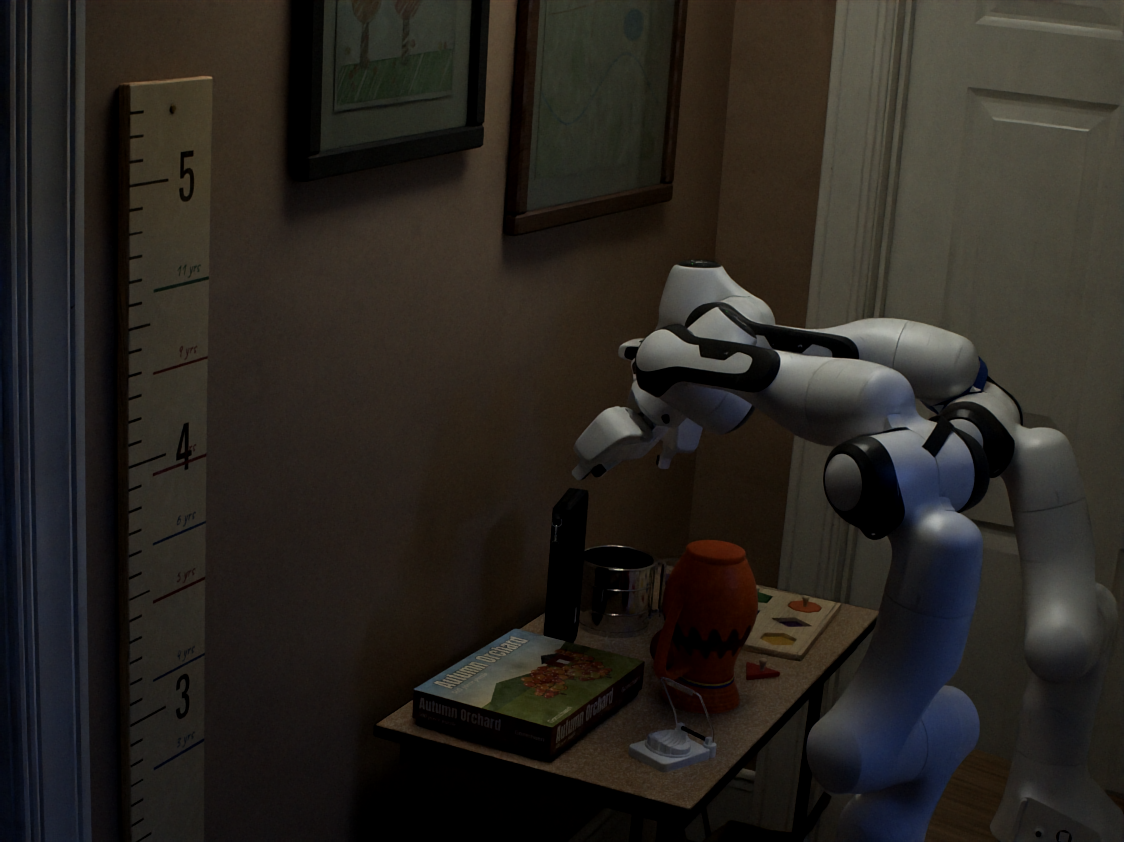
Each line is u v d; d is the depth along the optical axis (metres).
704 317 2.581
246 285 2.196
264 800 2.480
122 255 1.961
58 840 2.060
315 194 2.288
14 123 1.763
